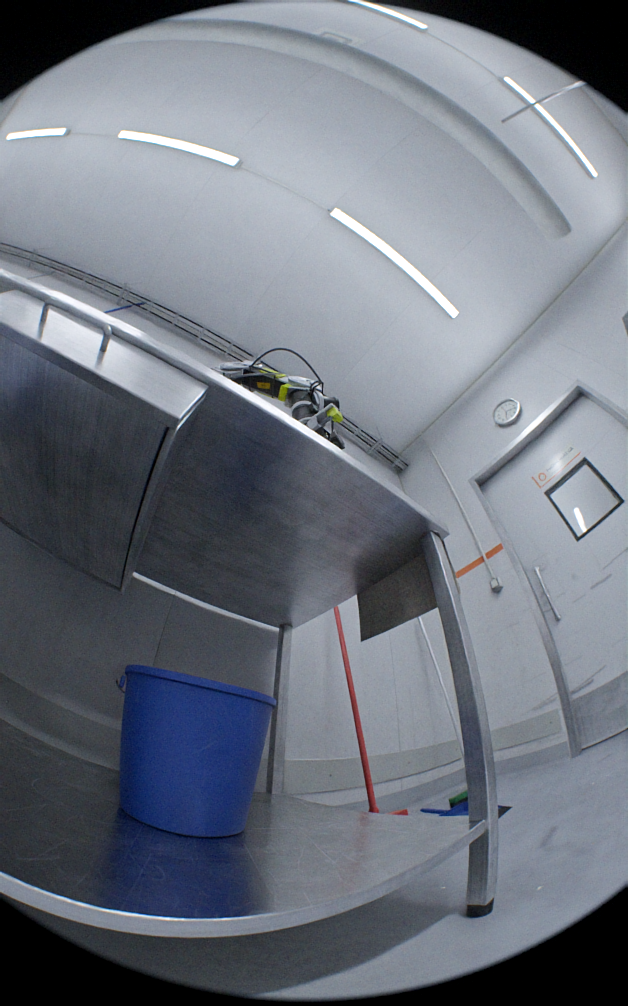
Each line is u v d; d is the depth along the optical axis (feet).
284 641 3.052
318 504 1.907
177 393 1.160
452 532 7.113
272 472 1.742
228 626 3.192
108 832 0.359
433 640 5.430
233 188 4.758
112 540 1.690
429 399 9.327
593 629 3.135
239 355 7.772
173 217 5.212
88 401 1.017
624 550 3.136
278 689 2.612
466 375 8.549
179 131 2.868
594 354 4.407
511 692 3.714
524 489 5.958
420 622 5.232
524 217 4.213
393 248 6.018
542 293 5.920
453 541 6.948
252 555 2.313
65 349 0.853
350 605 4.680
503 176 2.925
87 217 4.435
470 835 0.501
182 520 2.066
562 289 5.544
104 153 2.698
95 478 1.323
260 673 3.015
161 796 0.678
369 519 1.987
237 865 0.405
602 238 3.338
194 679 1.088
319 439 1.635
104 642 2.178
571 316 5.235
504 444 6.655
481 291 6.475
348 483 1.780
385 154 3.784
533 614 4.192
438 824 0.703
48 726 1.264
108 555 1.824
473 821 0.609
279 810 1.212
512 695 3.659
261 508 1.949
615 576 3.144
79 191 3.541
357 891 0.260
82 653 1.956
